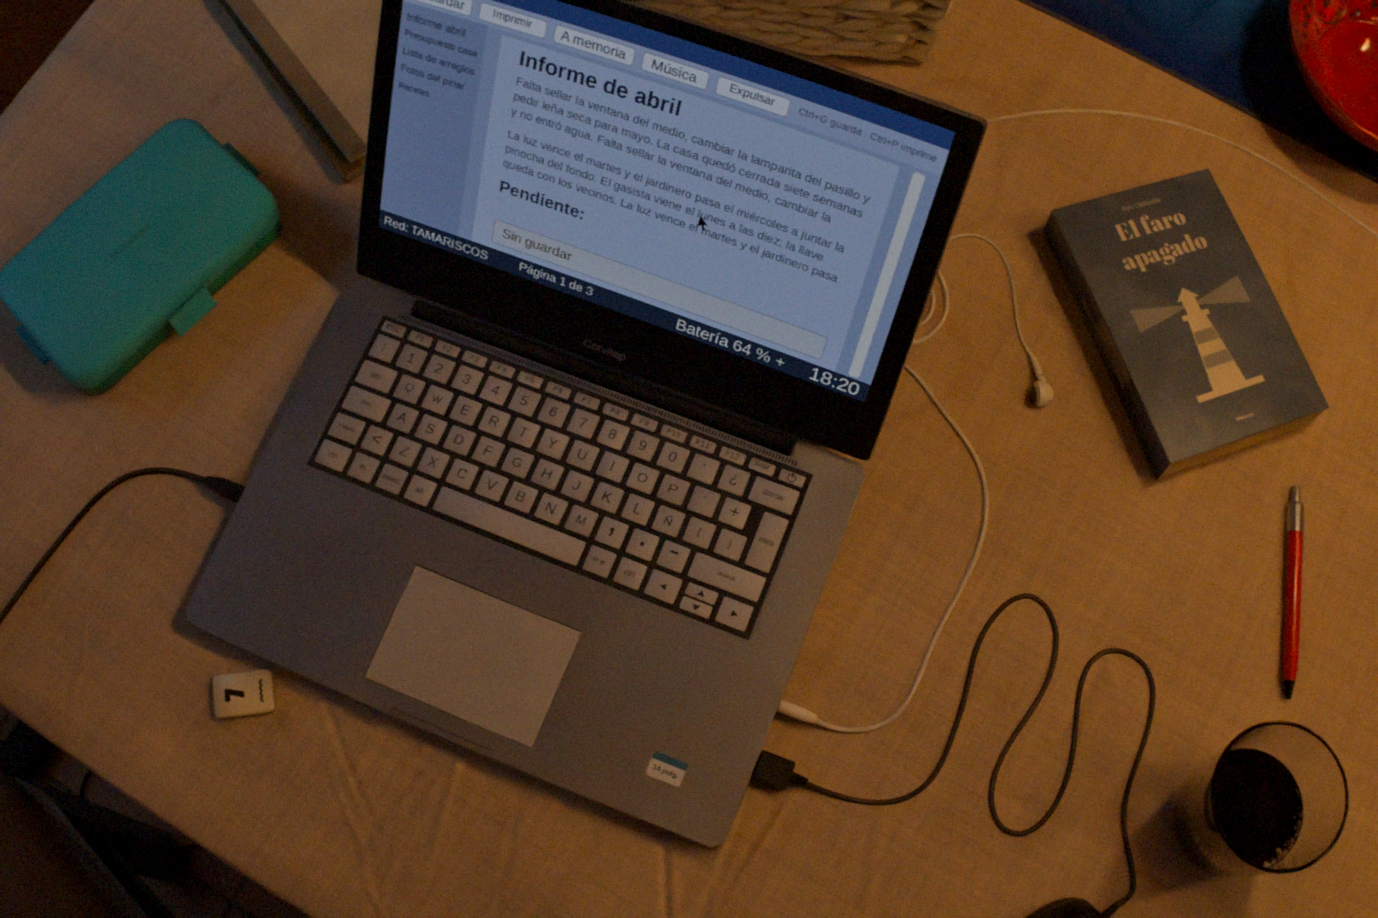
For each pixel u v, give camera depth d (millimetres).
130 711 805
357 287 890
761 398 848
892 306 787
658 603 825
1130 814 798
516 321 871
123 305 861
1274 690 825
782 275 797
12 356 884
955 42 982
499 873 781
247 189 891
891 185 746
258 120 949
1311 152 961
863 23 923
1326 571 852
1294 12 937
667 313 834
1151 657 831
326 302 901
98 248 875
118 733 798
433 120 807
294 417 858
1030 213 934
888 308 788
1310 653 833
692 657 813
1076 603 842
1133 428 881
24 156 938
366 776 798
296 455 850
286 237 917
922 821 796
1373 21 975
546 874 781
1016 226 930
